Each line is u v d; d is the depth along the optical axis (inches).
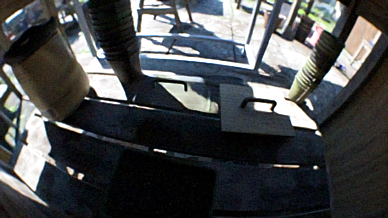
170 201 10.45
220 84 19.21
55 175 11.26
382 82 9.55
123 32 13.87
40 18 43.66
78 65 14.95
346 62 64.07
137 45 17.23
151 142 15.09
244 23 69.05
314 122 17.85
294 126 17.33
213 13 75.25
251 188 12.72
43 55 9.40
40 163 11.54
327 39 11.17
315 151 15.08
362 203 9.56
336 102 19.06
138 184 11.02
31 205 7.02
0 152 8.34
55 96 12.40
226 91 18.51
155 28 58.11
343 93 17.34
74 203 10.09
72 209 9.65
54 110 13.00
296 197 11.91
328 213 10.18
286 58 50.44
